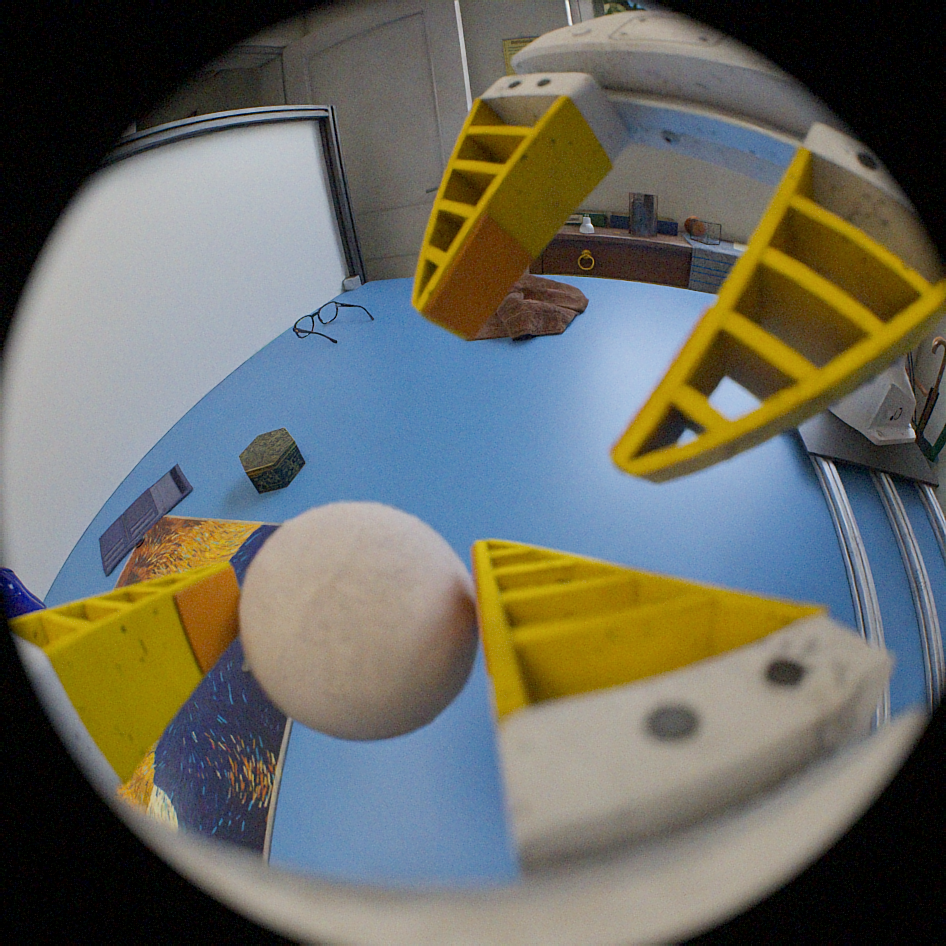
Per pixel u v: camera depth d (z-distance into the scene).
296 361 0.673
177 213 0.431
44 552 0.297
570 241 1.055
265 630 0.071
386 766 0.206
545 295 0.714
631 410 0.457
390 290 0.935
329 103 0.906
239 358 0.713
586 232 1.005
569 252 1.083
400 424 0.477
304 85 0.829
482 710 0.234
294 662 0.068
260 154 0.547
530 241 0.088
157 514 0.396
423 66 0.763
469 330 0.096
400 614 0.076
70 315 0.294
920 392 0.924
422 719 0.082
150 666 0.051
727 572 0.286
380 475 0.413
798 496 0.331
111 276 0.351
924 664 0.153
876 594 0.229
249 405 0.574
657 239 0.964
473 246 0.078
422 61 0.745
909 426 0.344
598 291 0.792
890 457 0.316
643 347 0.579
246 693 0.238
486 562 0.076
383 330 0.719
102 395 0.405
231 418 0.552
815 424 0.374
